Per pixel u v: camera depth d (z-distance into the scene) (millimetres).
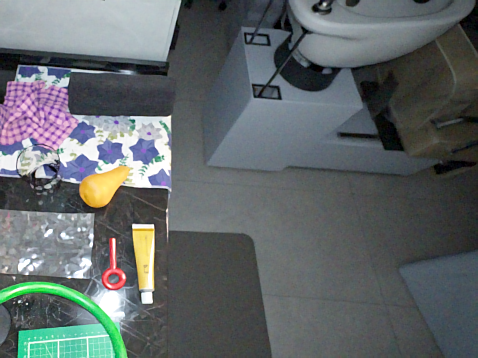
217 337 1294
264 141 1362
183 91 1882
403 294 1415
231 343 1288
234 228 1516
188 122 1782
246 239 1489
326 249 1490
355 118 1466
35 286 448
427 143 1232
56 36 673
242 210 1559
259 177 1646
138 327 495
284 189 1622
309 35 898
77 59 705
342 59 886
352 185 1650
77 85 595
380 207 1600
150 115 649
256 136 1329
